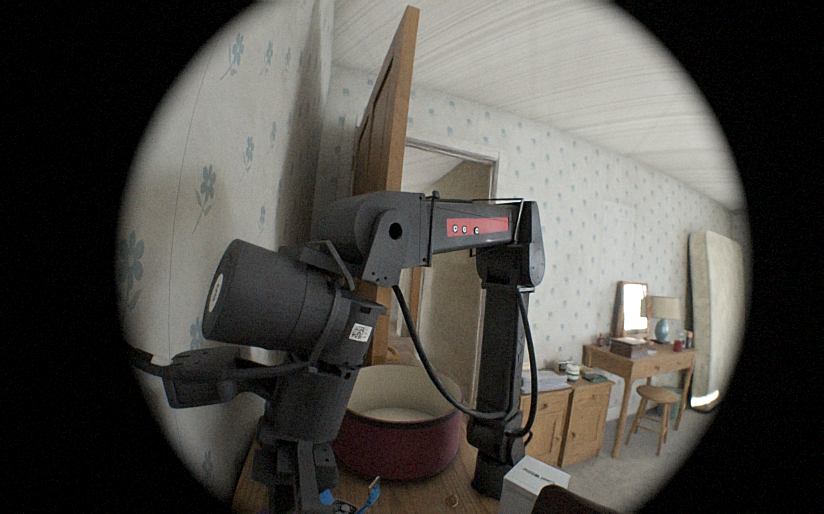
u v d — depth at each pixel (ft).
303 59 2.306
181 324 0.846
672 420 7.397
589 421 5.768
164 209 0.700
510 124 6.226
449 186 10.403
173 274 0.784
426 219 0.767
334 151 5.007
